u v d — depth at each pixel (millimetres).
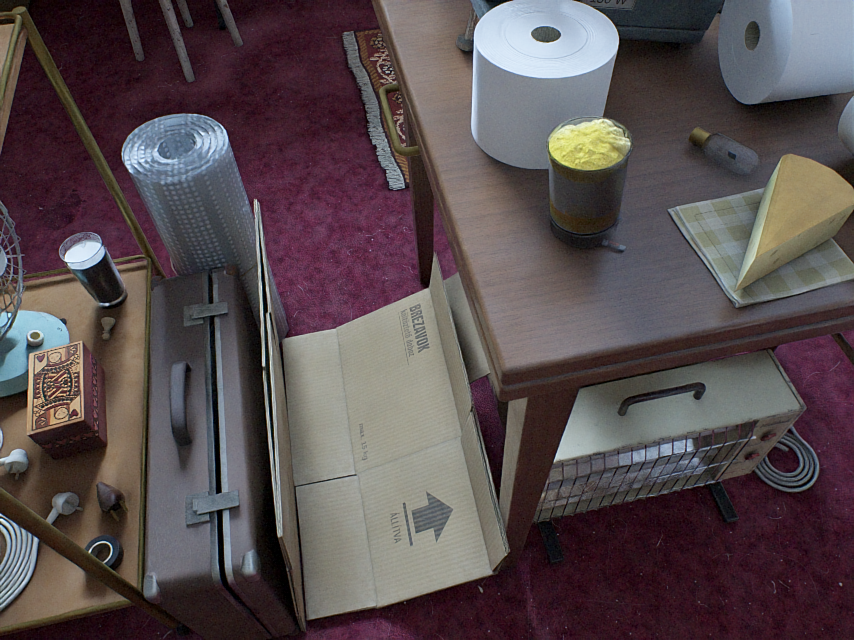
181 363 990
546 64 579
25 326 1196
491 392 1374
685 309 547
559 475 1167
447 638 1112
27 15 930
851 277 558
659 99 704
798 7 595
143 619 1142
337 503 1221
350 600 1139
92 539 1015
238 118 1914
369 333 1376
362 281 1556
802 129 671
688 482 1195
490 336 541
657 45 760
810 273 562
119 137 1880
